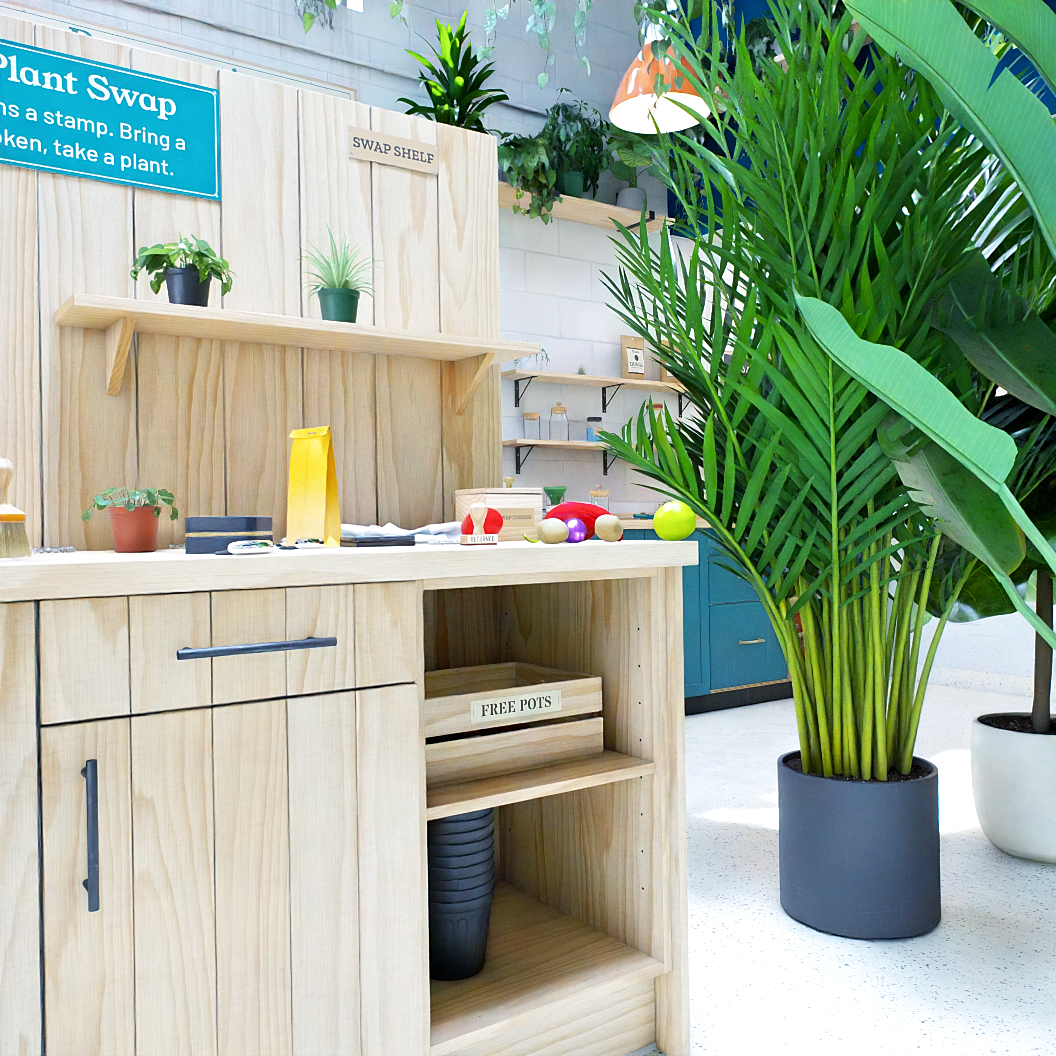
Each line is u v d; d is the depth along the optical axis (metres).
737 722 4.502
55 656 1.137
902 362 1.628
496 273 2.131
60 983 1.137
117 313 1.557
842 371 2.022
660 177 5.131
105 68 1.684
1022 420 2.503
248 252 1.823
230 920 1.248
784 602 2.276
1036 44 1.750
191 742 1.223
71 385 1.651
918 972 2.008
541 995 1.580
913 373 1.628
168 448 1.739
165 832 1.204
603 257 5.114
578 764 1.691
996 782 2.638
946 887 2.464
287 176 1.867
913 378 1.638
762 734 4.243
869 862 2.153
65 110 1.648
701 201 5.158
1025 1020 1.811
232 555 1.247
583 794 1.861
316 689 1.316
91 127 1.671
